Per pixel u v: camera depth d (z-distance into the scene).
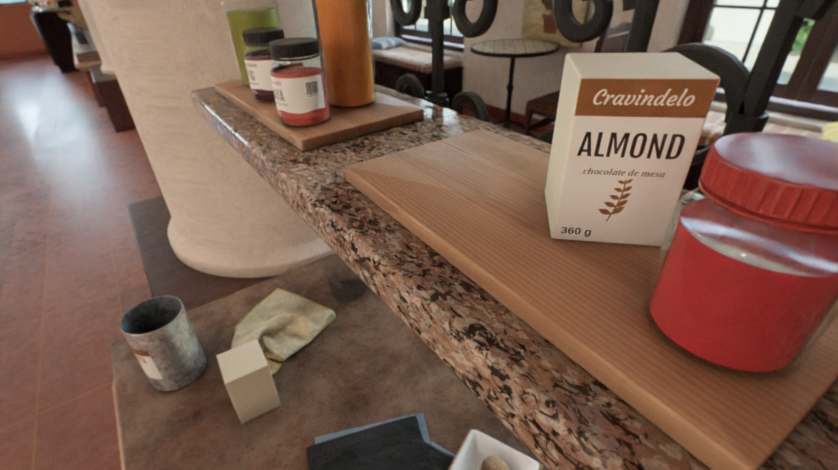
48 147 3.945
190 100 1.081
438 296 0.289
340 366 0.884
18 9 8.284
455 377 0.849
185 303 1.257
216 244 1.338
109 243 2.484
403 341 0.935
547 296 0.261
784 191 0.163
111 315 1.957
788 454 0.190
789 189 0.162
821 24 2.178
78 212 2.828
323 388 0.840
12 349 1.803
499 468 0.637
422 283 0.301
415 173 0.420
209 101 0.746
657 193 0.278
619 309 0.249
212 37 1.003
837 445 0.193
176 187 1.268
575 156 0.275
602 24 0.439
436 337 0.285
